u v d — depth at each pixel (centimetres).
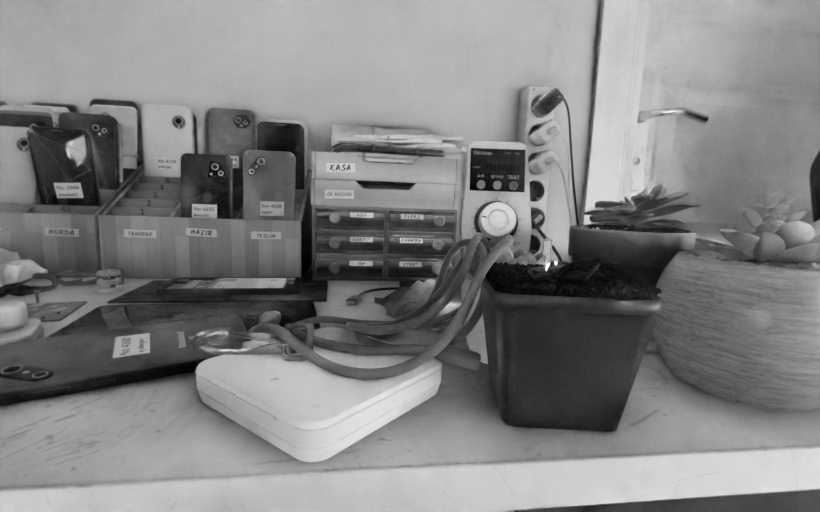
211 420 23.5
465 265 30.1
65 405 24.6
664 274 32.1
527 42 79.7
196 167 61.4
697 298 28.1
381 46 76.3
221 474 19.0
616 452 21.9
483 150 71.2
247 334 26.7
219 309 42.6
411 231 65.4
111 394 26.1
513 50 79.6
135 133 71.6
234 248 61.9
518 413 23.7
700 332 27.9
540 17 79.3
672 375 32.4
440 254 66.5
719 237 98.9
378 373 24.1
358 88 76.8
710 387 28.7
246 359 26.8
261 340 26.9
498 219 68.1
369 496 19.8
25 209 58.8
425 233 65.7
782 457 22.8
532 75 80.8
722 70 91.7
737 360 26.5
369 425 22.3
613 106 82.3
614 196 85.2
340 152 62.8
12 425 22.3
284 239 62.6
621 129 83.2
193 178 61.4
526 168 70.8
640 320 21.8
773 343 25.3
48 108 64.9
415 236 65.6
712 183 95.8
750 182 97.0
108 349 29.3
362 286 61.1
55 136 57.8
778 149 96.7
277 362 26.5
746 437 23.8
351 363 26.8
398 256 65.6
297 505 19.4
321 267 62.8
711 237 98.6
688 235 36.9
